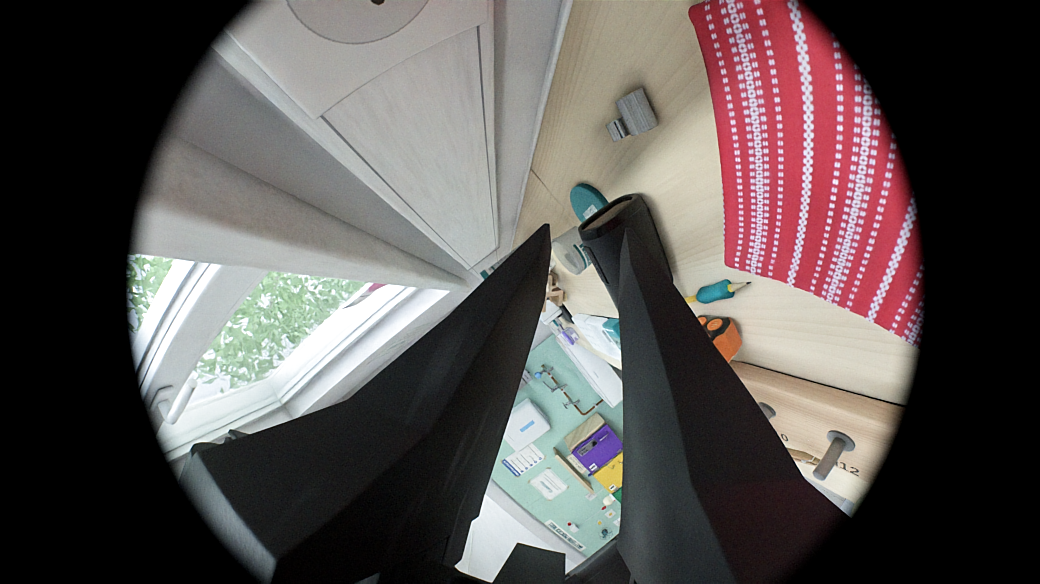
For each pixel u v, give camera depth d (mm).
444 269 631
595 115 195
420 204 197
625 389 56
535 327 68
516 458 1748
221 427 525
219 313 207
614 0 102
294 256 120
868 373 92
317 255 137
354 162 109
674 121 139
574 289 653
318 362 879
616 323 479
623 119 167
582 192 293
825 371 128
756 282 159
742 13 56
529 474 1754
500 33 130
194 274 166
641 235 211
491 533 1861
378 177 133
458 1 63
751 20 55
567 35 149
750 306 178
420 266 389
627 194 224
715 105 97
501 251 1015
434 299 993
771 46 58
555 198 391
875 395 88
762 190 107
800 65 54
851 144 55
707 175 145
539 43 157
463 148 168
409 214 198
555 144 280
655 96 136
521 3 113
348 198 180
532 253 57
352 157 106
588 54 151
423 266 411
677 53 103
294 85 53
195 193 54
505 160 322
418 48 73
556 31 148
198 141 59
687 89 115
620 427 1843
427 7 59
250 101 67
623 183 230
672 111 135
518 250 59
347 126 88
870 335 85
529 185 439
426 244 399
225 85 53
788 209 100
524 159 359
